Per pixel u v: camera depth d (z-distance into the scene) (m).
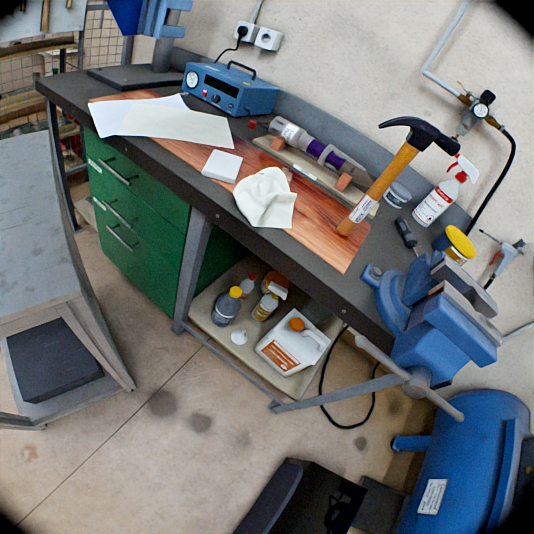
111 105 0.563
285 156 0.636
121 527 0.569
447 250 0.597
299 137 0.600
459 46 0.437
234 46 0.788
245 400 1.044
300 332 0.864
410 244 0.576
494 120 0.473
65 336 0.732
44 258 0.271
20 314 0.229
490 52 0.393
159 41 0.682
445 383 0.384
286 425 1.025
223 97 0.697
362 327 0.428
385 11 0.481
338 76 0.690
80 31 0.744
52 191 0.334
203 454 0.853
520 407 0.697
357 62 0.631
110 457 0.728
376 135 0.745
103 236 0.990
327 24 0.592
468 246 0.595
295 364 0.870
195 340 1.141
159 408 0.910
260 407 1.044
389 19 0.492
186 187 0.475
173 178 0.481
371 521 0.799
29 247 0.270
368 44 0.576
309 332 0.824
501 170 0.567
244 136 0.664
